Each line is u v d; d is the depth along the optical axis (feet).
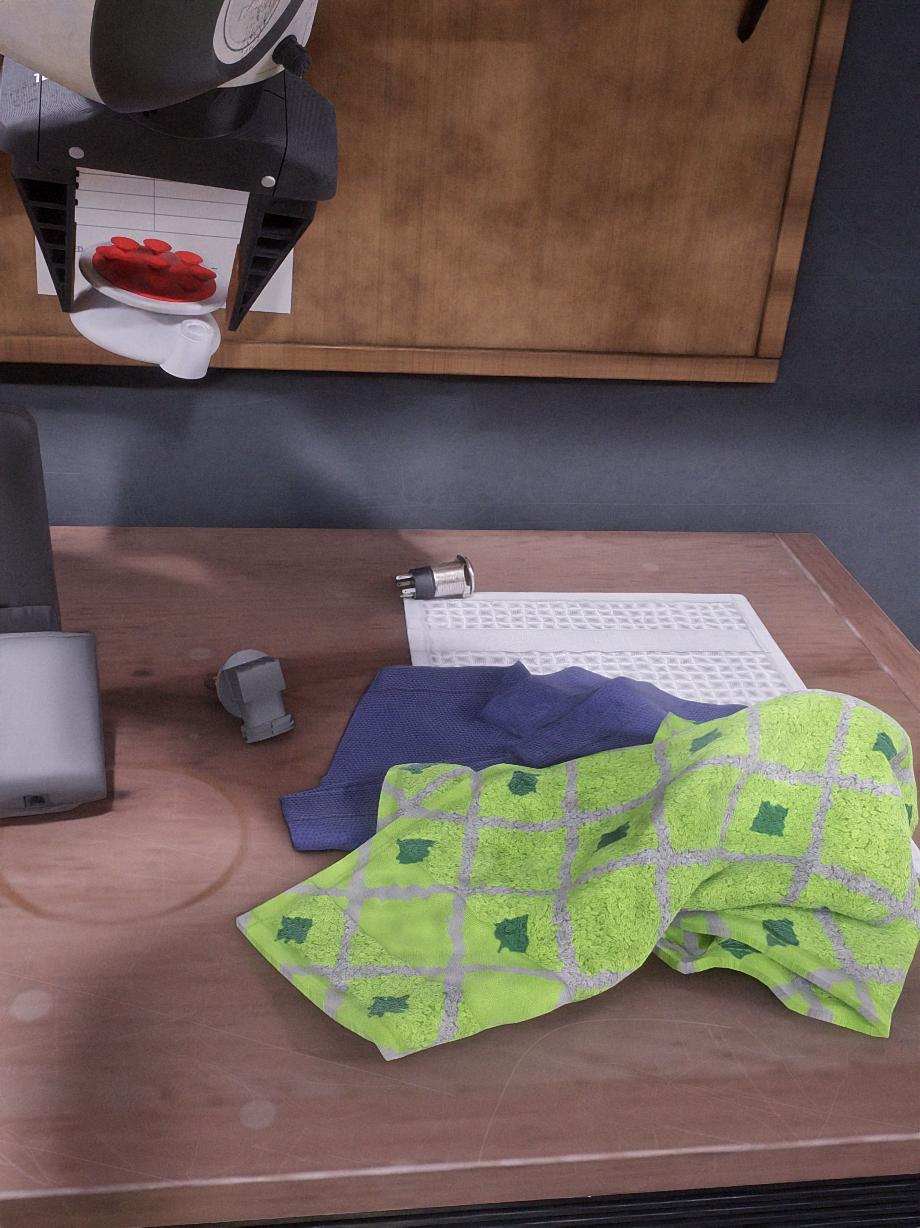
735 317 2.435
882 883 1.458
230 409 2.438
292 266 2.277
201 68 1.047
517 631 2.166
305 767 1.788
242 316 1.987
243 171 1.626
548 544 2.517
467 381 2.471
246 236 1.845
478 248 2.306
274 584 2.282
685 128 2.247
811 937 1.456
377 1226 1.297
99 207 2.185
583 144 2.238
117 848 1.604
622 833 1.496
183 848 1.613
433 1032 1.323
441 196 2.251
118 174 2.162
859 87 2.288
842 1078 1.351
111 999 1.380
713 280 2.392
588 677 1.997
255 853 1.614
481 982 1.364
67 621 2.111
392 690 1.959
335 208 2.238
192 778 1.747
